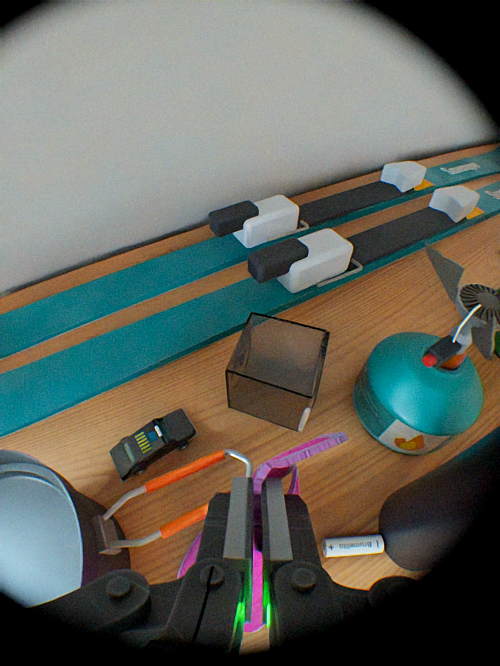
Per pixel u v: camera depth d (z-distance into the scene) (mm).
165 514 259
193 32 201
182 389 344
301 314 401
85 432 319
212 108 298
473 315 181
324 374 338
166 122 293
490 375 308
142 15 173
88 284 473
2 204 304
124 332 398
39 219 366
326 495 256
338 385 327
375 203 537
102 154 301
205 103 287
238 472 279
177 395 339
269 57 253
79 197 358
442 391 224
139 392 347
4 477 209
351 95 361
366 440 284
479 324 180
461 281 411
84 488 280
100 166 318
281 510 78
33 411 334
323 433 294
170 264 482
